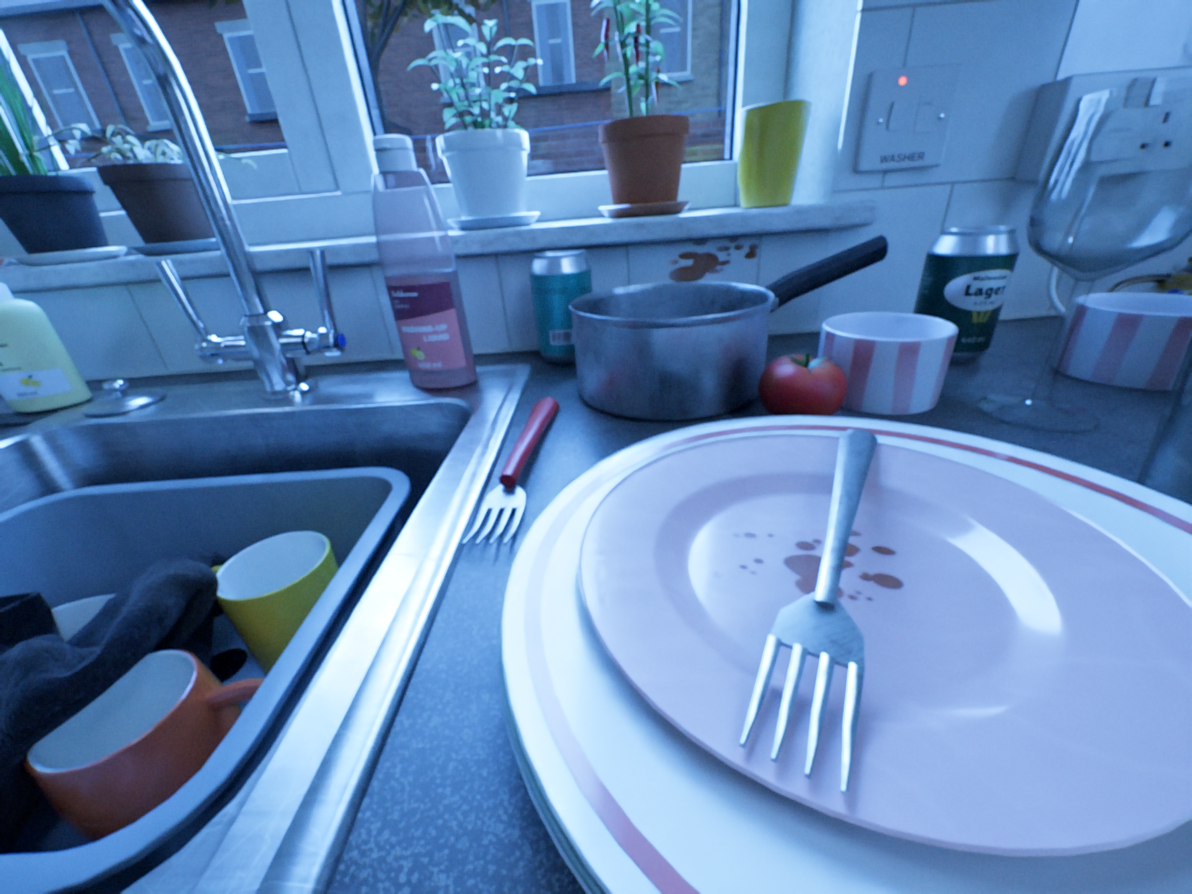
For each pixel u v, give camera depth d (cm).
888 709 12.9
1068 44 44.2
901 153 47.7
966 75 45.4
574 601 16.7
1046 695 12.2
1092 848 8.8
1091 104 43.6
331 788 14.0
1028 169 47.6
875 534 19.6
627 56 49.2
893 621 15.5
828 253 53.0
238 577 36.6
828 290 54.8
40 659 23.9
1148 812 9.3
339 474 42.2
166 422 45.8
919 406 34.5
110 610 32.4
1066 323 39.6
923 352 32.5
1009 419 32.9
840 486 19.3
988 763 10.6
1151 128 44.3
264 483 42.1
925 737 11.4
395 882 12.2
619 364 35.4
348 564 30.9
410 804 13.8
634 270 54.1
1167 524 17.2
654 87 52.4
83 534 43.4
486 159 49.4
